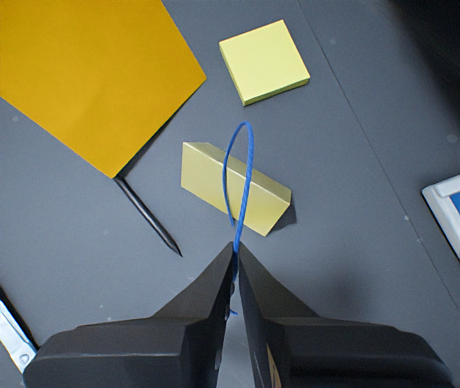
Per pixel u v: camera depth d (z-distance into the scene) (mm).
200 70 267
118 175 249
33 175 259
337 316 230
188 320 59
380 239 242
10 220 251
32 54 186
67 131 212
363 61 275
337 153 257
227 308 98
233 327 230
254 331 82
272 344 60
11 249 246
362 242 242
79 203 253
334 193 250
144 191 254
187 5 291
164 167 258
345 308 231
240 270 107
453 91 267
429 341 226
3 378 227
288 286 236
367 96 268
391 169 253
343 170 254
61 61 197
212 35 284
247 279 90
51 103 200
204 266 240
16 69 184
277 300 76
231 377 223
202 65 278
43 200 254
